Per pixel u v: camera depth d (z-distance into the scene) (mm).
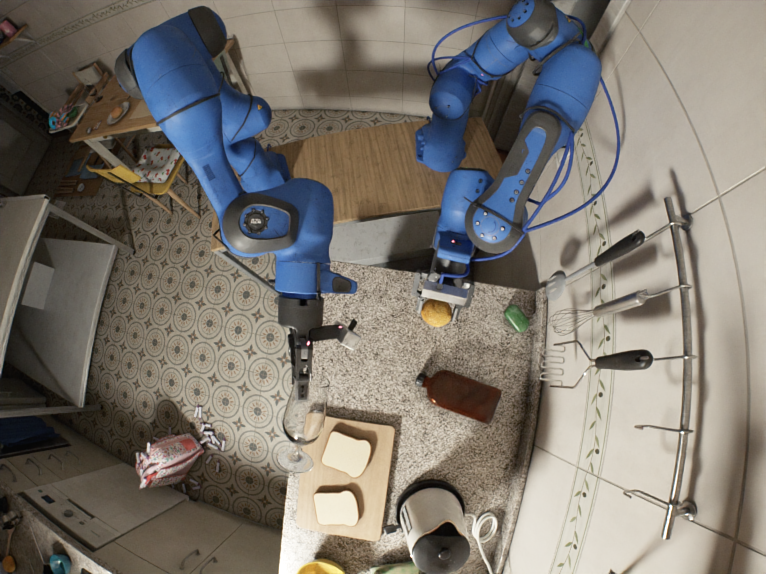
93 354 1635
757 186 177
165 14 1154
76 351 1414
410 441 707
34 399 1376
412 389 740
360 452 674
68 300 1509
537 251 852
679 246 274
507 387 735
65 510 716
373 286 808
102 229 1908
